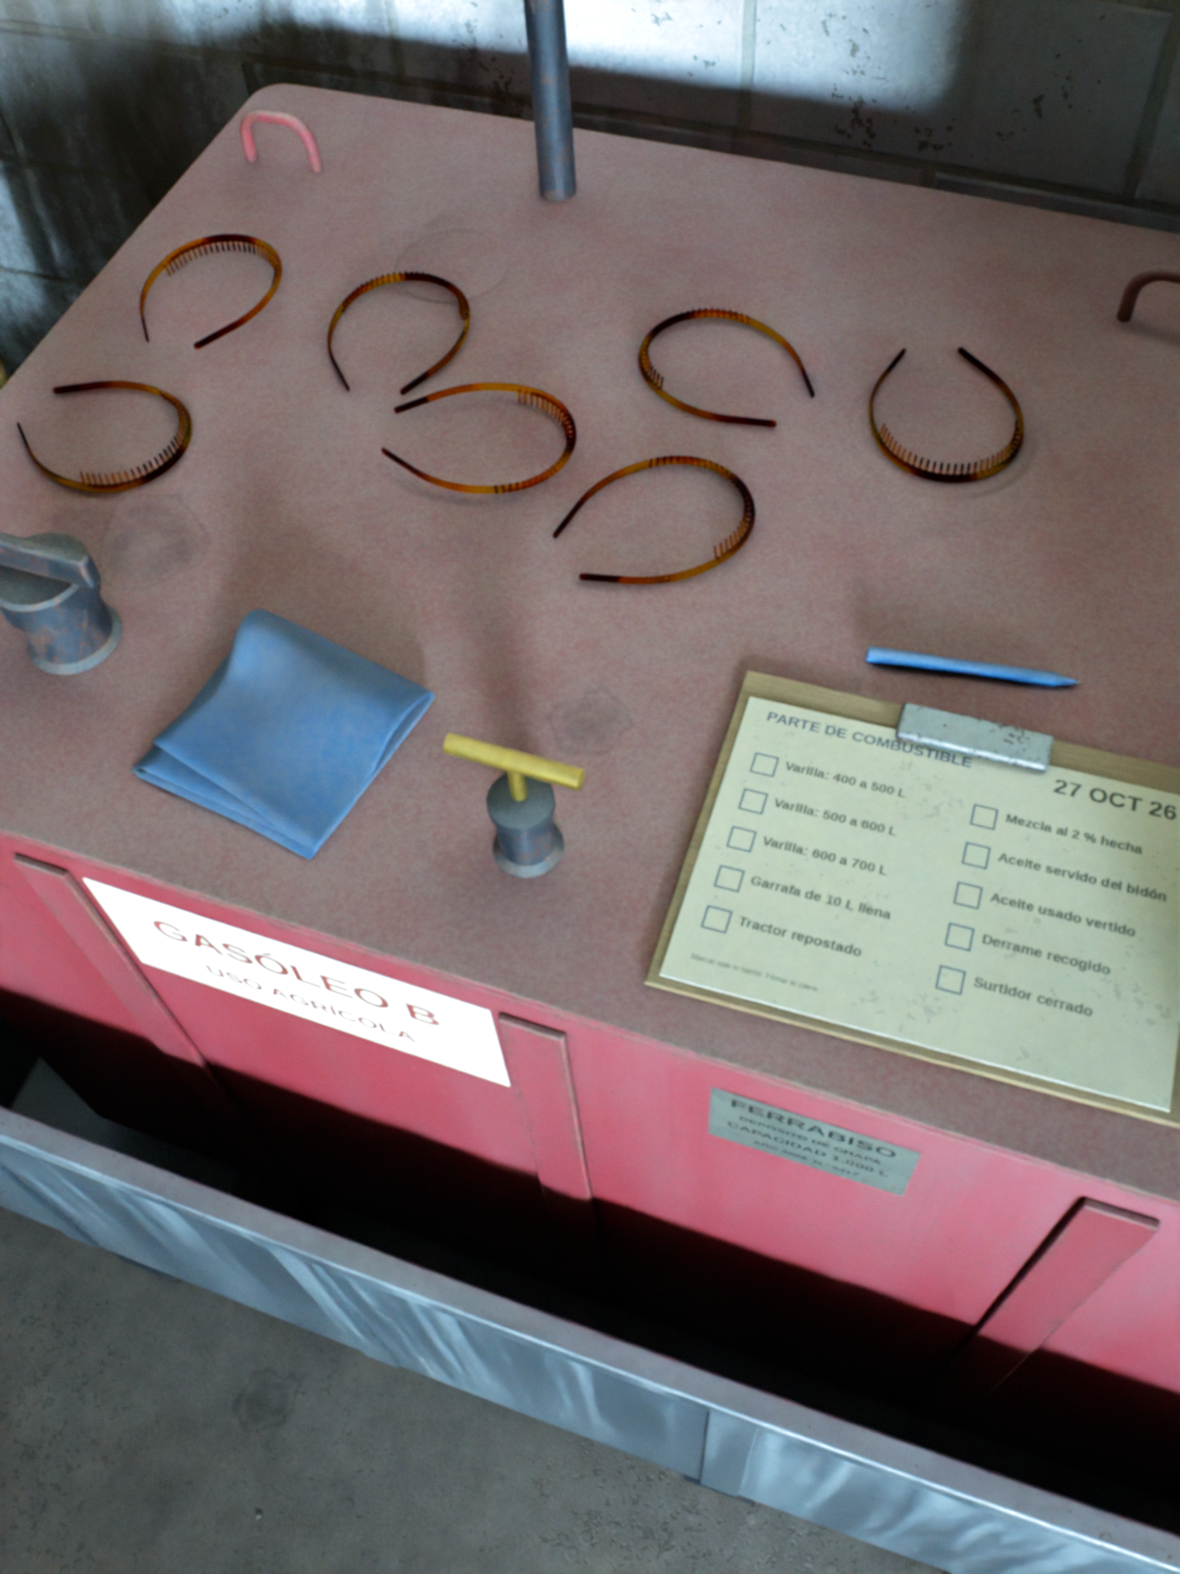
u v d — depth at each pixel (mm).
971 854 888
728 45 1410
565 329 1188
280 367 1180
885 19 1333
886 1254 1016
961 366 1141
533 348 1177
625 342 1176
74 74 1725
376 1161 1319
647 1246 1228
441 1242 1516
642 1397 1154
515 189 1301
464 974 865
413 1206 1420
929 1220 925
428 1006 922
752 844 900
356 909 893
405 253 1256
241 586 1047
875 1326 1187
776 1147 910
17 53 1728
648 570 1036
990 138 1393
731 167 1304
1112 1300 932
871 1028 828
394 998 932
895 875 882
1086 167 1382
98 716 987
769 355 1159
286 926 895
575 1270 1370
